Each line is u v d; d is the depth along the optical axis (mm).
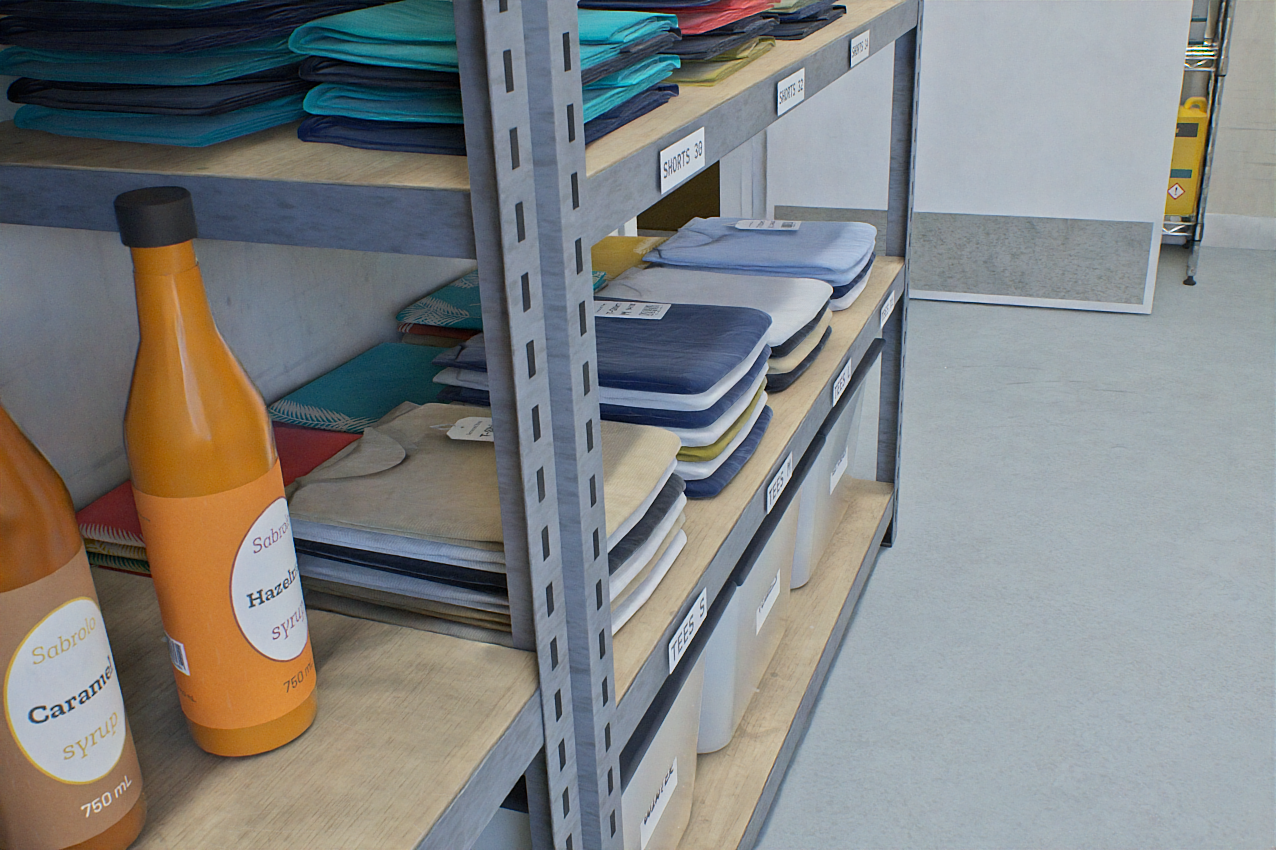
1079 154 2885
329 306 1474
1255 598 1845
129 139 889
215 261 1279
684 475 1158
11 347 1054
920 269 3112
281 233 771
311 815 651
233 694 674
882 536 1926
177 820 651
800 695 1504
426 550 924
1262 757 1522
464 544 915
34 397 1083
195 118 936
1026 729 1587
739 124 993
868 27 1406
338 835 637
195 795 669
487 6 591
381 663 776
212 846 633
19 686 564
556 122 675
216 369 622
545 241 704
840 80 2994
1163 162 2833
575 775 813
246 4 881
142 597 859
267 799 664
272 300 1373
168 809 659
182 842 636
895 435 1979
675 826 1247
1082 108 2844
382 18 871
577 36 687
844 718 1621
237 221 780
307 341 1441
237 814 654
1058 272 3005
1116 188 2888
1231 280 3209
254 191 766
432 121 796
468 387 1198
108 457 1172
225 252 1292
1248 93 3322
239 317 1324
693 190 4298
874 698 1658
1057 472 2246
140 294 607
